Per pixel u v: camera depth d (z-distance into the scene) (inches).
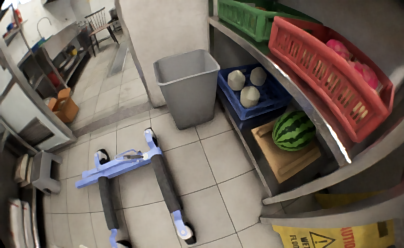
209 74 26.10
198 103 31.94
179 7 22.48
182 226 20.41
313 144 26.45
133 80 52.47
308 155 24.07
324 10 13.97
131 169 30.07
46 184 21.83
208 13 23.59
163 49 29.38
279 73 13.15
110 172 27.92
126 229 23.52
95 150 35.17
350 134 7.86
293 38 10.68
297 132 21.13
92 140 37.19
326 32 14.31
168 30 26.04
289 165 23.42
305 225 10.11
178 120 34.37
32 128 23.86
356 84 6.09
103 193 23.84
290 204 25.61
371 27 6.86
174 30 26.52
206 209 26.89
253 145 27.98
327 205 19.79
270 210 25.56
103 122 41.09
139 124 39.86
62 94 40.22
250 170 31.35
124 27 21.54
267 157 25.85
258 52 15.17
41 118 23.15
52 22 40.91
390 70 6.57
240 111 29.84
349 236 7.60
